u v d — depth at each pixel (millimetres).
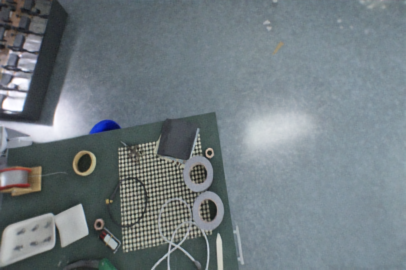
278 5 2162
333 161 1829
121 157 969
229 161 1833
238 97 1956
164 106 1941
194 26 2115
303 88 1971
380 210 1743
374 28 2099
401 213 1739
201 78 1998
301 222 1727
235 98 1954
